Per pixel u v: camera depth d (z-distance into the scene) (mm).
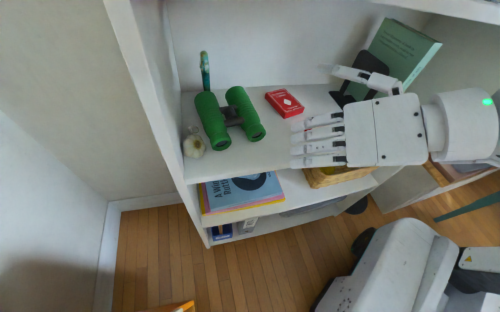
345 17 436
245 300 803
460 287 557
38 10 296
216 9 367
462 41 422
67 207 611
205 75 436
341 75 253
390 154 187
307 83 586
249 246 960
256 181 653
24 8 288
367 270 630
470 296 534
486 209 1184
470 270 501
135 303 753
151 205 1021
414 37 359
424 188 852
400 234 675
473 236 1050
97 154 628
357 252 869
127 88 471
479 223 1111
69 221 608
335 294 680
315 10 409
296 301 812
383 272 587
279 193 642
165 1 334
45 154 546
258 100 510
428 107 170
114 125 552
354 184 750
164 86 251
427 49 340
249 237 928
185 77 476
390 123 193
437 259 586
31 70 368
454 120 145
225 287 831
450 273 541
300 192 711
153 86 187
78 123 510
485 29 376
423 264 607
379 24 467
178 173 323
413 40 362
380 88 216
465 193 1263
